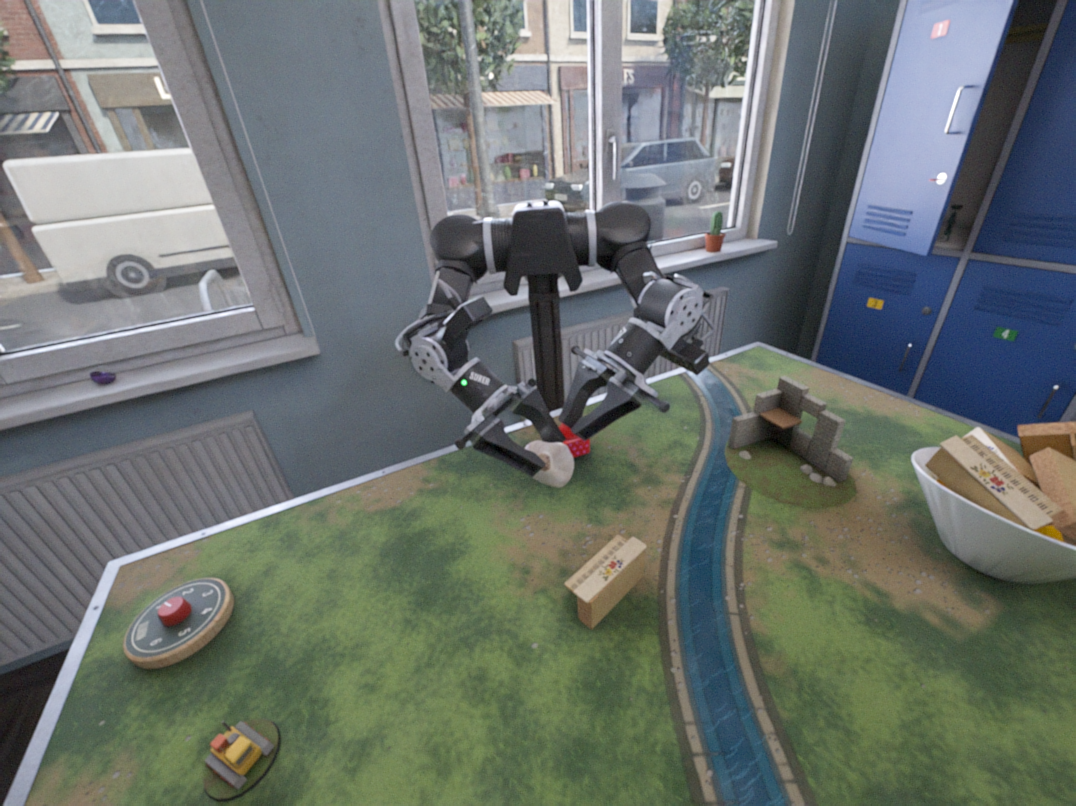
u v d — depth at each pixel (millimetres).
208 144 1035
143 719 397
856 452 649
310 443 1420
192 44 968
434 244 803
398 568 528
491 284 1538
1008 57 1450
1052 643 394
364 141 1149
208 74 1000
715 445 690
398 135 1178
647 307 535
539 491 629
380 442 1533
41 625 1221
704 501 587
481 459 705
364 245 1252
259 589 516
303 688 413
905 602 441
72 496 1129
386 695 402
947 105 1238
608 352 534
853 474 609
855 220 1628
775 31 1636
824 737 348
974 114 1167
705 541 529
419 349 538
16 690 1306
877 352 1698
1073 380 1243
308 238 1182
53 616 1226
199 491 1277
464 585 500
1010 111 1484
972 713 353
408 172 1226
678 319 511
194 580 514
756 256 2018
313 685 415
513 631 448
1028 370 1323
